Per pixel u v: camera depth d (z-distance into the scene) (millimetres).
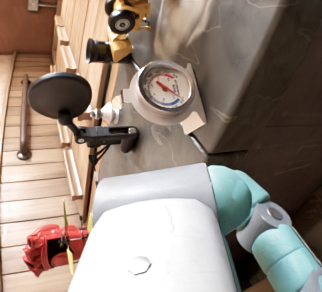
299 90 232
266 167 323
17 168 922
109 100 468
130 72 367
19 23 1611
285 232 76
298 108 256
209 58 207
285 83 194
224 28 187
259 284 474
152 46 299
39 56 1804
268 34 152
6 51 1702
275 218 82
